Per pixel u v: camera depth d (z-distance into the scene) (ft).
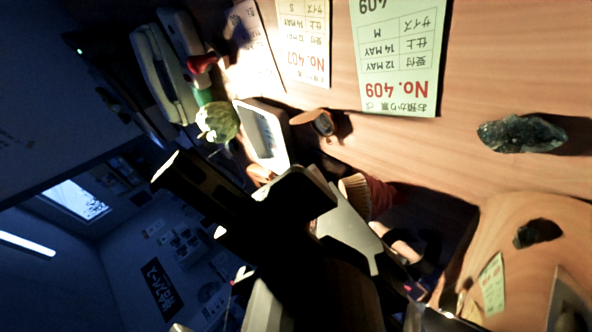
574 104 0.482
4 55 2.912
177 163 0.285
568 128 0.508
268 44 0.930
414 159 0.798
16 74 3.002
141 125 3.155
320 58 0.794
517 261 0.484
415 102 0.665
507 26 0.470
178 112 1.718
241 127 1.672
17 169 3.279
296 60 0.876
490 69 0.521
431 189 0.833
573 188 0.570
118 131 3.849
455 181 0.748
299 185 0.329
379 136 0.838
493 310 0.434
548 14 0.435
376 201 0.852
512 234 0.532
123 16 1.874
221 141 1.472
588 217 0.528
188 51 1.260
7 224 10.360
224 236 0.343
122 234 14.919
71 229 13.849
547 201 0.570
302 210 0.355
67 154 3.534
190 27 1.198
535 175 0.597
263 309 0.257
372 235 0.420
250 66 1.107
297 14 0.751
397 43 0.602
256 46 0.986
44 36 3.041
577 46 0.439
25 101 3.111
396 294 0.380
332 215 0.526
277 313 0.243
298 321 0.230
